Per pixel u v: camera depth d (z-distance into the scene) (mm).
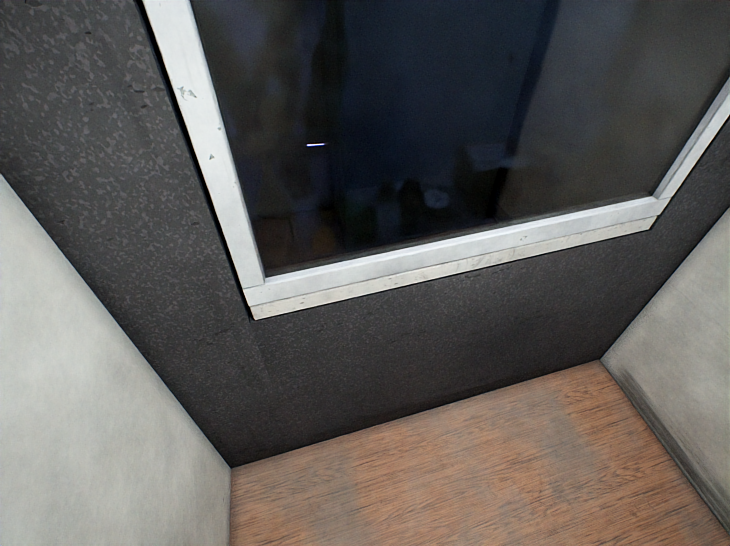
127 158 518
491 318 1108
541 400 1490
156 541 738
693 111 817
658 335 1323
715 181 944
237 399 1027
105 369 655
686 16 848
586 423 1425
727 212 1052
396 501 1256
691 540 1171
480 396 1505
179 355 833
